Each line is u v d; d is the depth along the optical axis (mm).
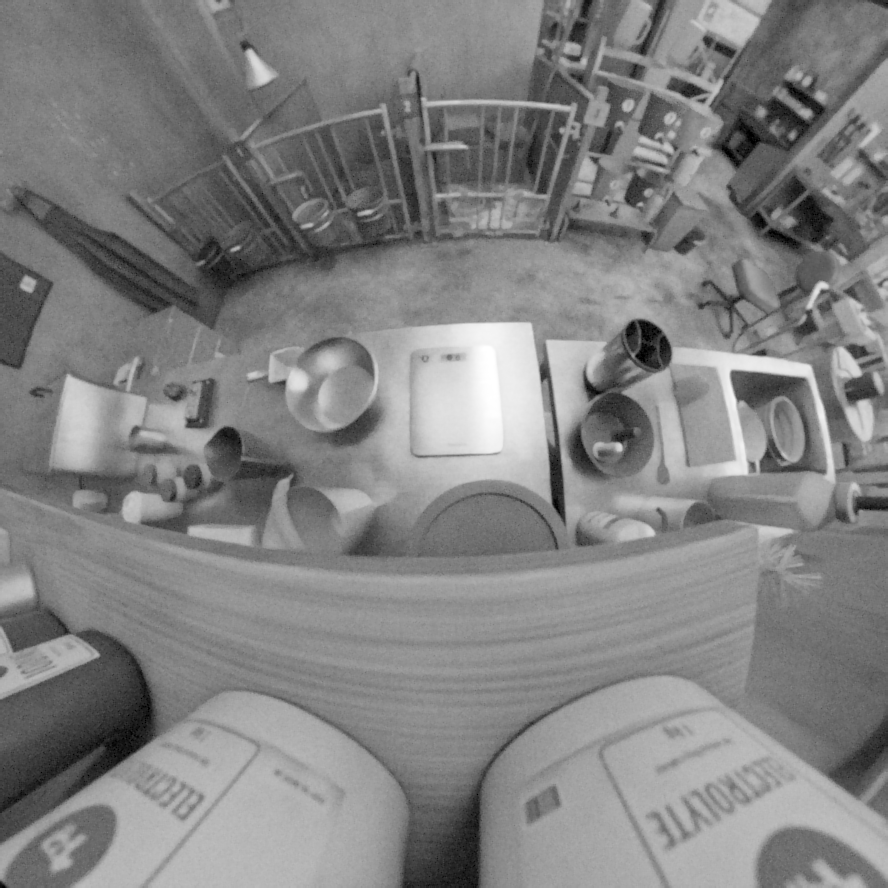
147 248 932
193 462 515
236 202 1575
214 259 1240
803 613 158
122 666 55
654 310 1548
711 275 1624
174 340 1026
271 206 1676
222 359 566
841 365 549
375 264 1671
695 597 68
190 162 994
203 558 76
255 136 804
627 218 1474
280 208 1180
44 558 73
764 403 729
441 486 490
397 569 81
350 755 54
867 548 185
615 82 659
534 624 70
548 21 1410
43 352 475
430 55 957
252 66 495
